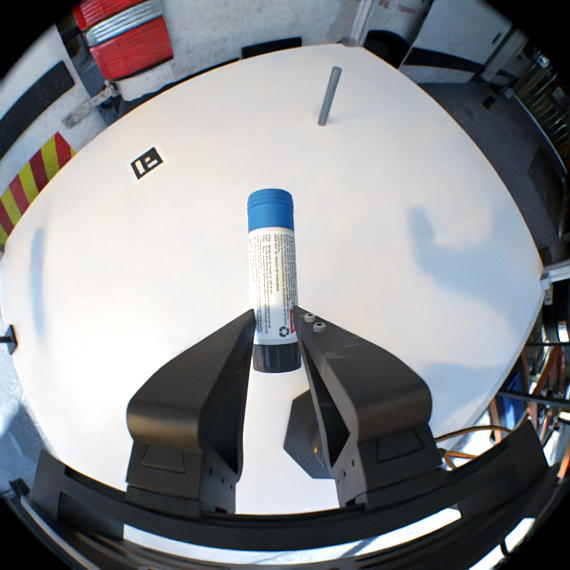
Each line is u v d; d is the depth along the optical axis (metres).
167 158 0.381
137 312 0.342
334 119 0.418
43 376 0.302
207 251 0.363
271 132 0.402
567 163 1.801
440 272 0.387
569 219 1.613
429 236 0.395
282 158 0.394
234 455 0.071
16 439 0.755
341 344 0.073
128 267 0.350
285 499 0.313
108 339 0.332
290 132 0.405
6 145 0.201
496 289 0.396
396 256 0.384
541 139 1.930
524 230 0.435
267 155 0.393
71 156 0.483
